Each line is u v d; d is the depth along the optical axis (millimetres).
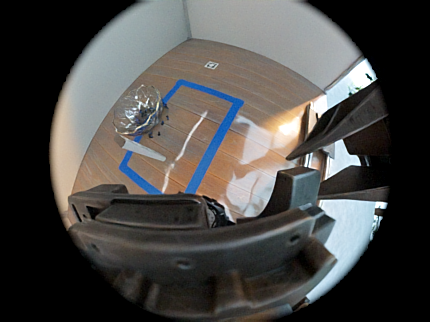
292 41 336
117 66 279
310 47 310
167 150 322
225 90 393
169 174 305
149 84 394
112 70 269
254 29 367
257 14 285
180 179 303
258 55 492
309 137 84
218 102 376
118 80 322
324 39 235
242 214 287
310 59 364
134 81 401
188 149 327
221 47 495
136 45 291
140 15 199
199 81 402
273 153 338
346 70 275
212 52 473
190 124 348
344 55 229
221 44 507
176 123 347
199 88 390
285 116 380
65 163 203
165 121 347
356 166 61
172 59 448
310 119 346
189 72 417
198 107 366
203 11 335
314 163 339
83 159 287
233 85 403
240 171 319
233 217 284
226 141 339
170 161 315
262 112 376
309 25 222
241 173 317
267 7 236
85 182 264
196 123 350
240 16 322
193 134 340
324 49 274
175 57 453
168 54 464
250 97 391
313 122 344
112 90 320
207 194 297
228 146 336
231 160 325
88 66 169
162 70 421
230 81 409
